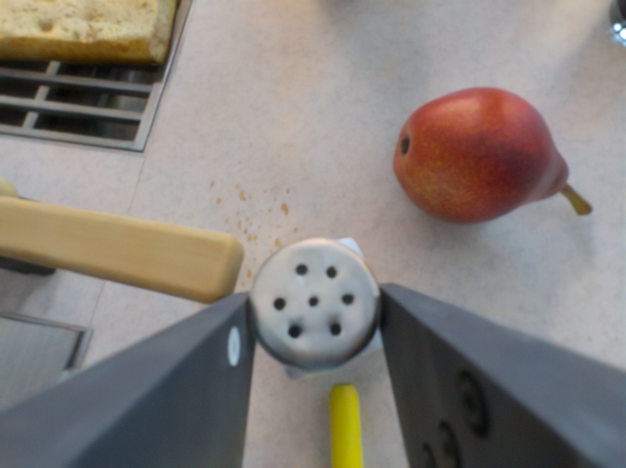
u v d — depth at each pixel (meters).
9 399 0.181
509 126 0.133
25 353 0.187
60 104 0.240
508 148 0.133
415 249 0.193
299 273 0.167
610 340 0.173
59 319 0.198
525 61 0.220
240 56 0.239
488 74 0.220
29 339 0.189
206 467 0.059
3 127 0.239
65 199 0.219
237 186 0.211
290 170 0.212
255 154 0.217
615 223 0.188
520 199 0.145
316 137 0.217
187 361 0.053
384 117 0.217
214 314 0.080
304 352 0.091
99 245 0.140
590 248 0.186
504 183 0.138
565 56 0.219
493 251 0.189
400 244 0.194
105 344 0.192
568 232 0.189
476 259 0.189
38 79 0.249
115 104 0.423
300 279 0.096
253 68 0.235
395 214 0.199
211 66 0.238
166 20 0.246
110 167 0.223
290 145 0.217
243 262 0.199
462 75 0.221
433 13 0.236
